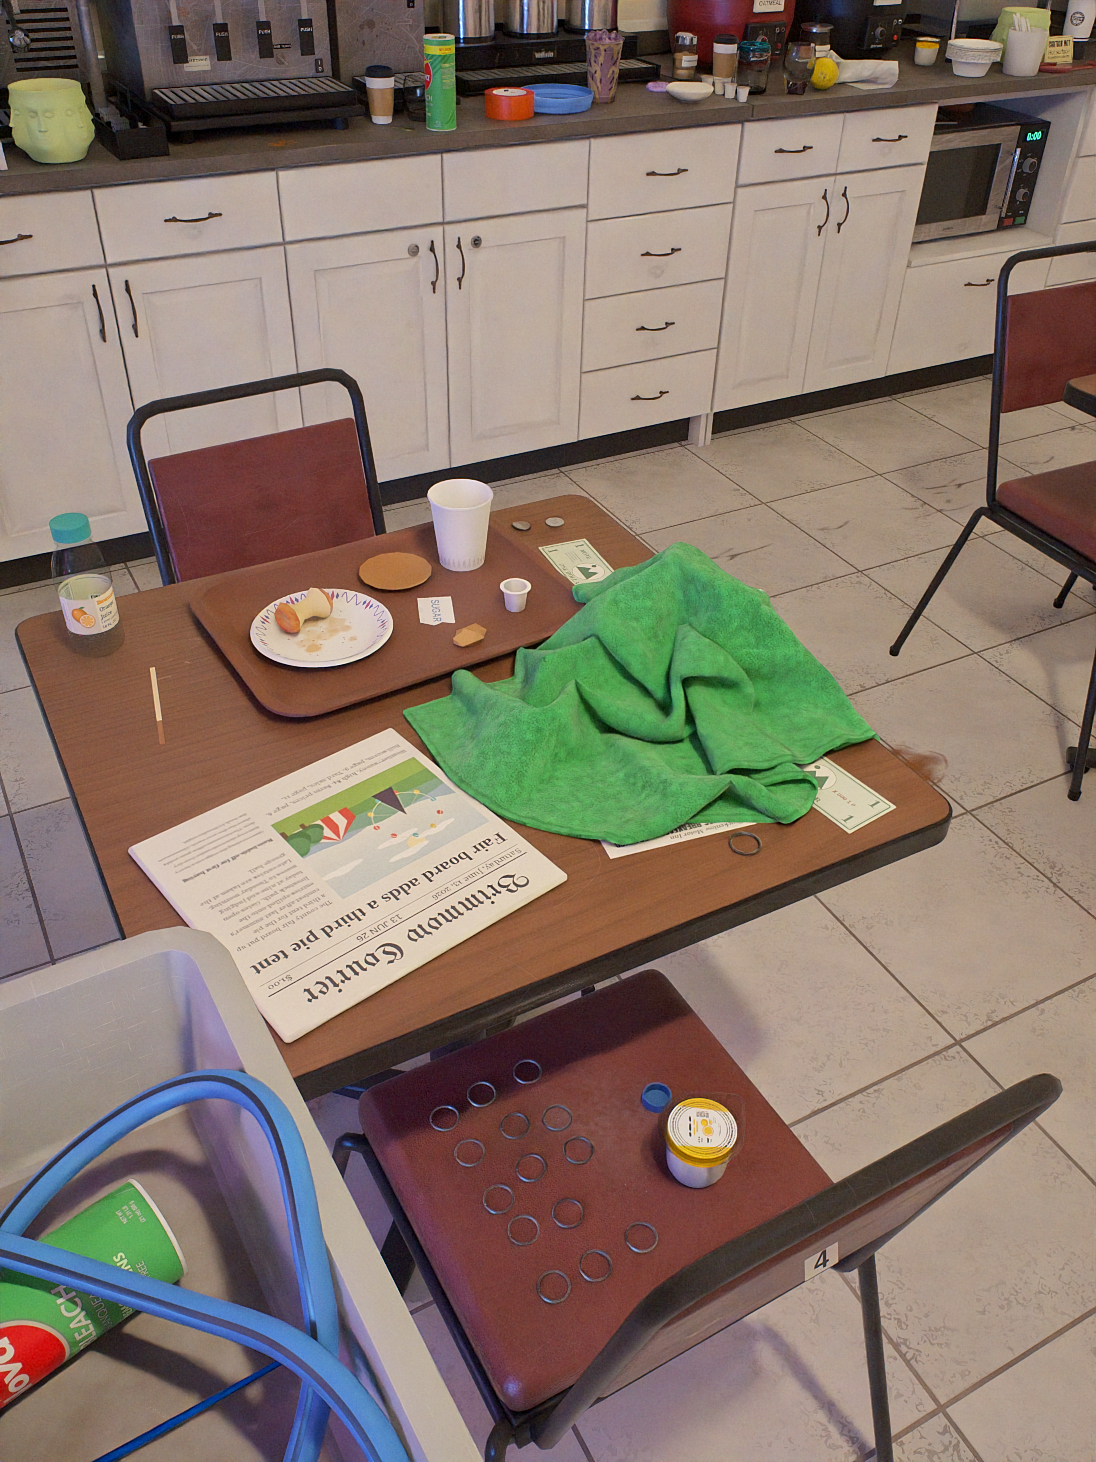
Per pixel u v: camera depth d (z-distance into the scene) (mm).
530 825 1156
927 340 3746
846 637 2792
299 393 2889
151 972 803
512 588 1454
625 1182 1183
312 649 1376
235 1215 790
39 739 2435
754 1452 1424
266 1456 677
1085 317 2405
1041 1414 1464
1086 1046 1896
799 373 3575
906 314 3646
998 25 3482
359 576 1504
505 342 3059
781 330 3455
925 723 2542
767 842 1148
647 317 3218
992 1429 1449
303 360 2834
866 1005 1950
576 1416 930
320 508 1822
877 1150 1743
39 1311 676
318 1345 614
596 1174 1189
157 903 1069
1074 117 3587
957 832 2278
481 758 1193
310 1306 627
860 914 2107
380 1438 578
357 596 1444
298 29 2674
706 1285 708
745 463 3497
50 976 781
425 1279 1176
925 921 2098
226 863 1099
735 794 1179
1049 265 3818
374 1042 957
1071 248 2331
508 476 3379
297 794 1175
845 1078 1839
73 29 2656
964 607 2907
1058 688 2653
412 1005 987
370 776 1199
